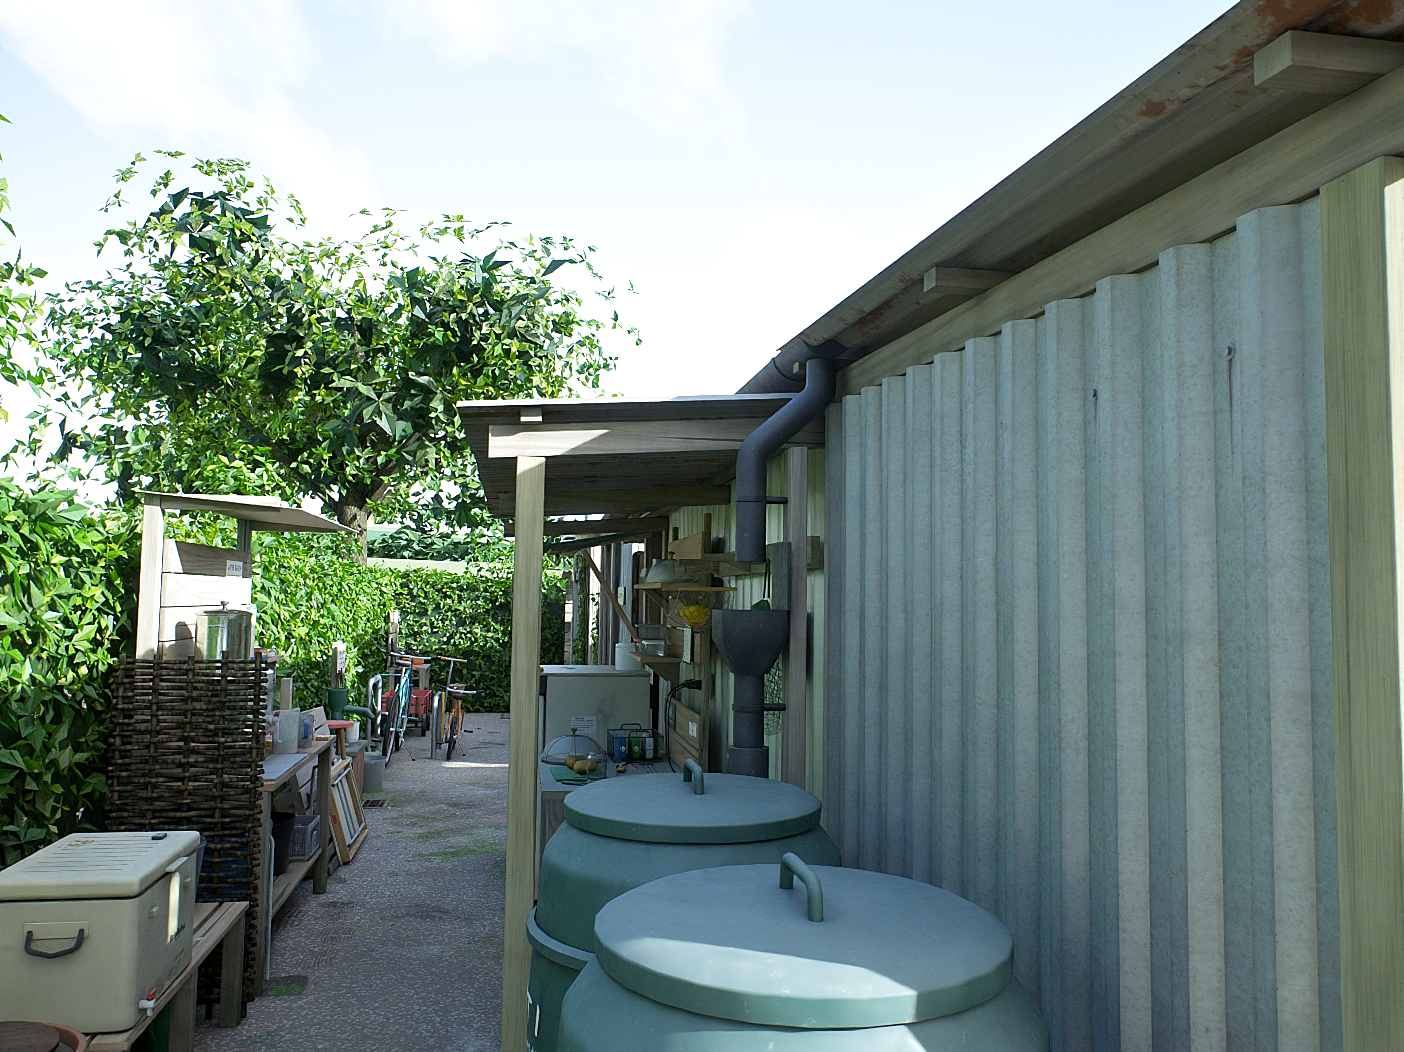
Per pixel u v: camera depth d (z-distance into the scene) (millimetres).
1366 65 870
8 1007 2691
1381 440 847
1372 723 848
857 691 2178
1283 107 1056
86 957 2728
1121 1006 1183
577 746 4462
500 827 7198
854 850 2157
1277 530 969
